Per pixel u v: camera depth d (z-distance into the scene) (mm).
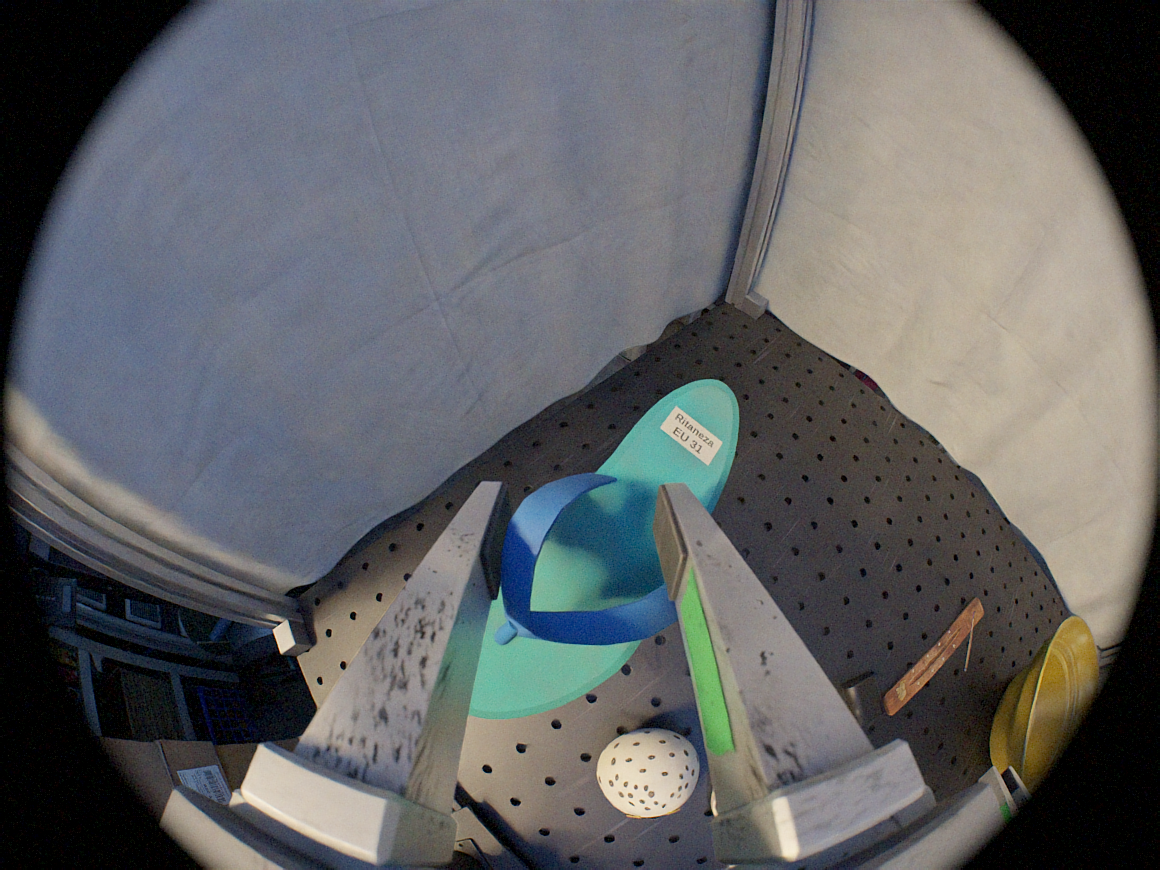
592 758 285
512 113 225
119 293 95
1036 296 204
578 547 131
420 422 393
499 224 300
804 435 495
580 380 550
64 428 76
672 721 303
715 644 61
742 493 452
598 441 512
